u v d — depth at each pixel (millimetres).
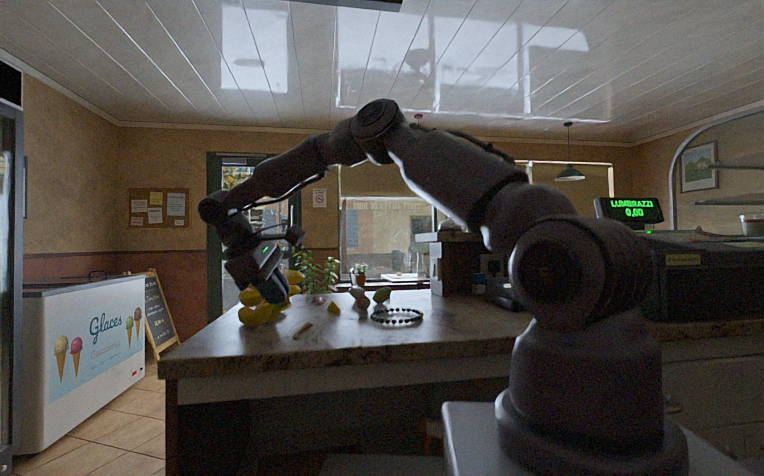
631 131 4261
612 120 3860
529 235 273
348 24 2107
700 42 2356
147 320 3121
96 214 3306
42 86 2680
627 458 220
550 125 3995
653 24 2151
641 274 253
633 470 215
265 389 572
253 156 3907
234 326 730
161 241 3711
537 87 3006
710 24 2161
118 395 2596
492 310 860
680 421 689
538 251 263
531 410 258
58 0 1867
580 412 234
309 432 1103
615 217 1055
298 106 3341
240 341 614
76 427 2141
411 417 1165
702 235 902
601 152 4693
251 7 1944
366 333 657
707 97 3271
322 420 1114
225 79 2779
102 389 2277
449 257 1185
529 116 3698
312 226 3993
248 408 1066
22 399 1766
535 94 3148
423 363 621
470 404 351
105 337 2313
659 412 238
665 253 723
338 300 1050
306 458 910
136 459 1809
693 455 263
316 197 4006
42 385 1796
